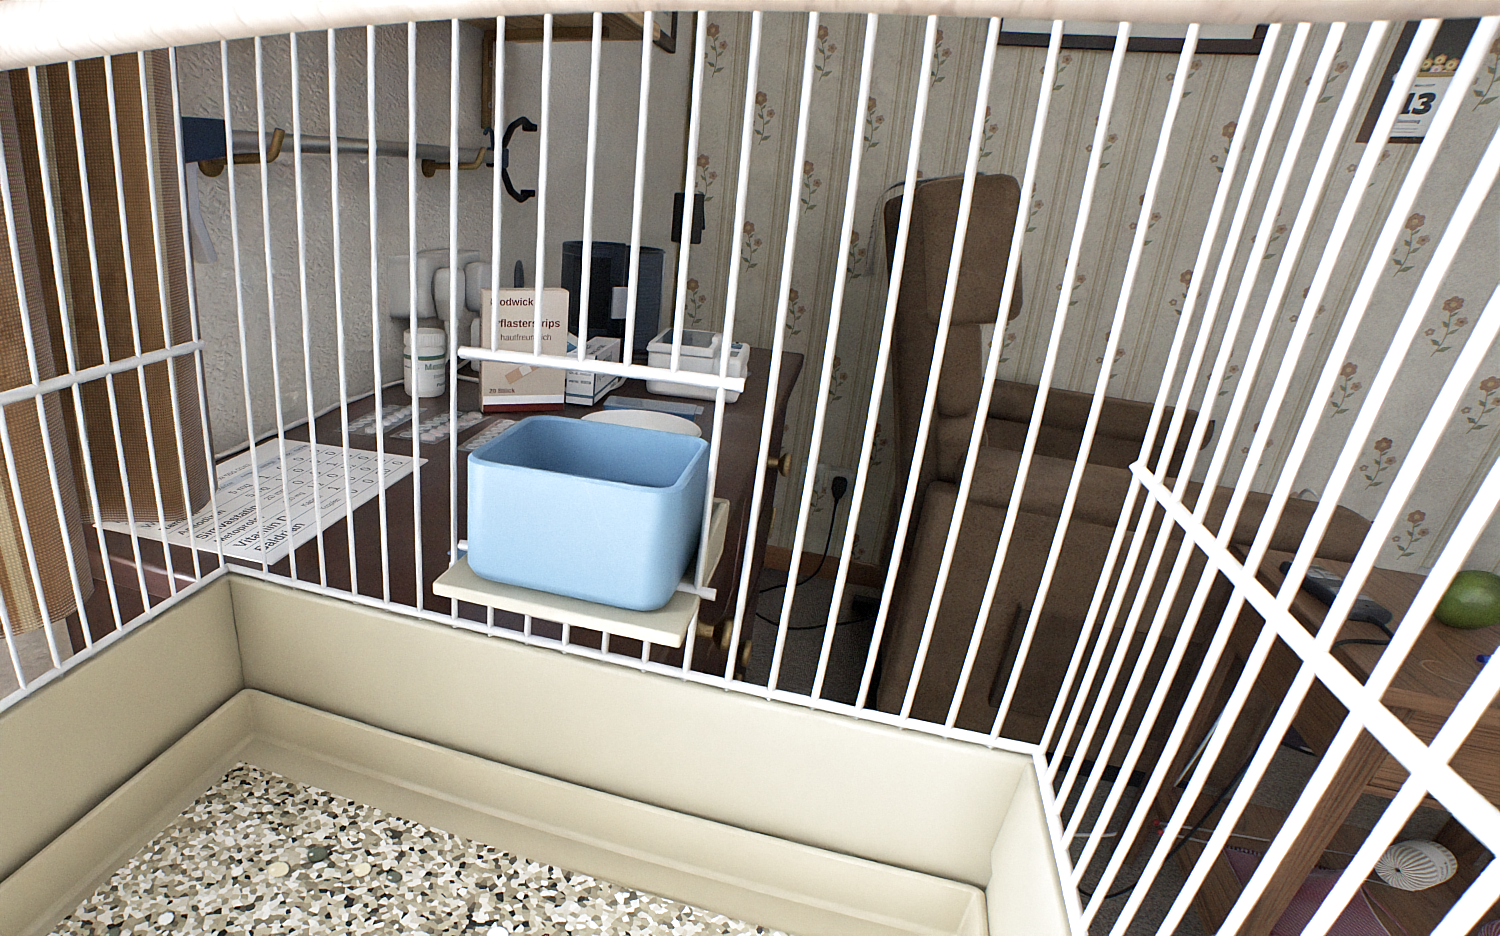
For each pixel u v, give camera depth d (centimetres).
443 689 28.1
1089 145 168.0
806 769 23.9
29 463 31.2
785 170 196.0
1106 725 132.8
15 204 28.4
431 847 26.6
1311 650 9.9
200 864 25.4
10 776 22.0
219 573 29.7
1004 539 19.5
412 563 48.9
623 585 21.8
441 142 92.7
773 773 24.4
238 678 31.6
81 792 24.7
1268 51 13.7
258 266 68.7
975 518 132.0
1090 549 126.3
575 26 91.5
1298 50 12.7
